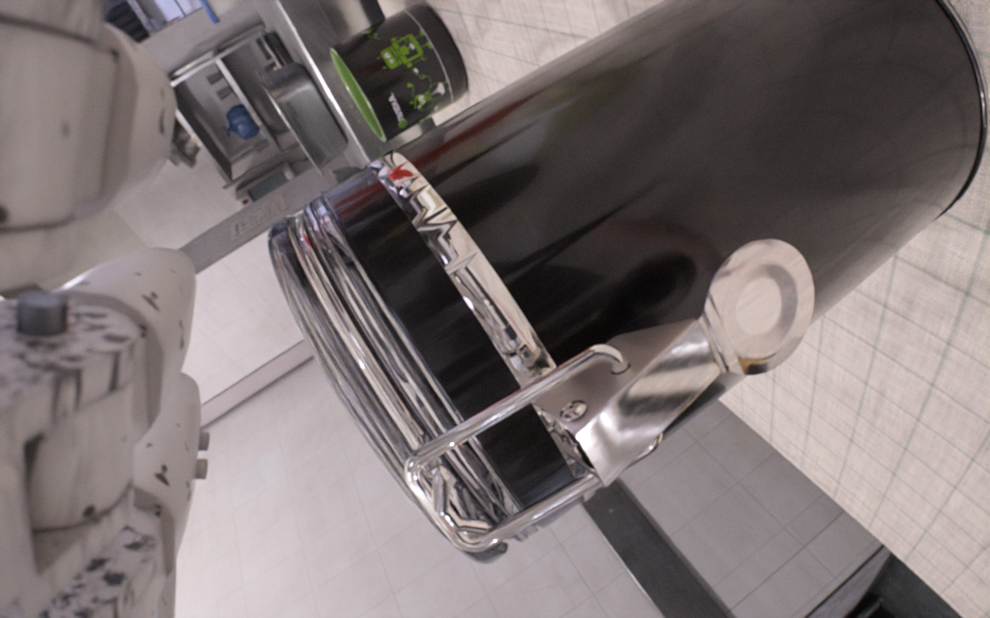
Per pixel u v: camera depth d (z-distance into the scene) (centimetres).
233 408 282.2
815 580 139.7
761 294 8.1
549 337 9.0
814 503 154.6
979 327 15.1
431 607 172.3
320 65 60.9
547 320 9.0
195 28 333.4
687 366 7.7
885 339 19.4
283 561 203.4
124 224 371.6
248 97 358.9
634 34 11.5
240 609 193.3
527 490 9.6
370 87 41.4
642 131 9.8
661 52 10.7
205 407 271.6
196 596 203.4
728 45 10.5
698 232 9.5
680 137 9.7
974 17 10.5
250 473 243.7
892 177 10.7
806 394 26.8
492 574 174.0
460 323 8.8
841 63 10.3
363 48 41.4
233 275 236.4
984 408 16.4
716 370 7.9
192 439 6.0
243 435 264.1
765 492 162.6
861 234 10.9
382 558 191.2
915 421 20.1
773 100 10.0
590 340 9.2
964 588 21.9
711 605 144.4
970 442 17.7
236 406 282.5
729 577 148.9
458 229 9.2
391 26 42.1
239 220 251.9
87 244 364.8
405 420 8.7
